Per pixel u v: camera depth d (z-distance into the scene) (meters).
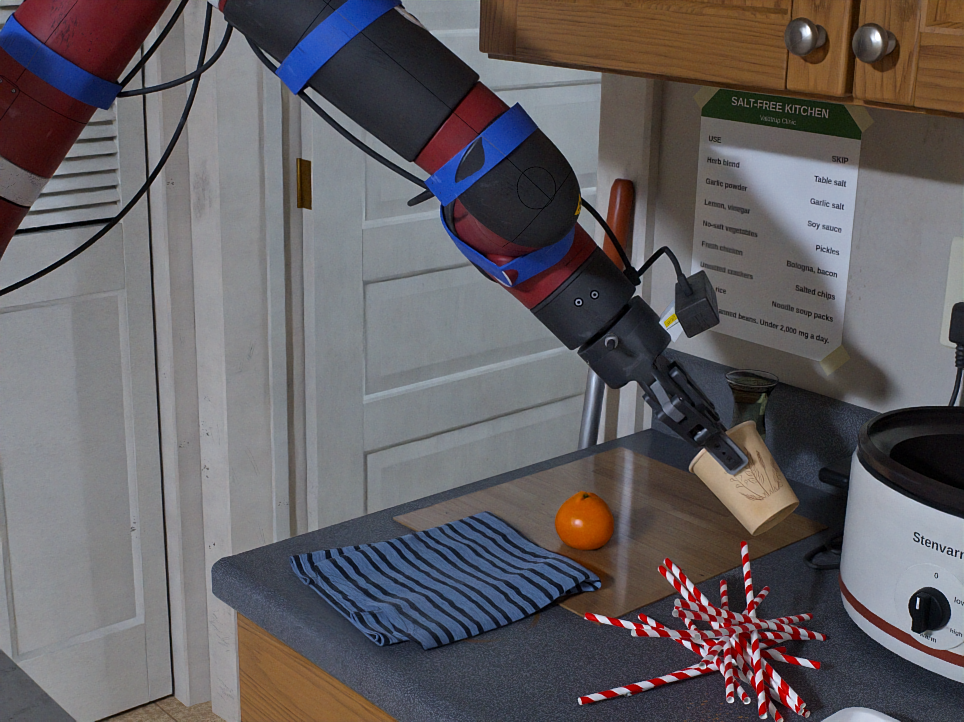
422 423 2.821
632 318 1.216
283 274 2.543
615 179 1.676
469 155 1.060
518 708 1.102
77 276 2.474
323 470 2.676
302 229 2.560
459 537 1.381
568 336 1.225
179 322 2.584
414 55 1.049
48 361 2.487
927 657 1.139
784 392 1.565
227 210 2.447
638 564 1.352
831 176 1.489
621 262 1.688
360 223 2.596
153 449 2.662
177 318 2.580
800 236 1.533
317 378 2.614
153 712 2.783
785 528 1.441
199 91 2.404
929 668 1.142
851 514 1.219
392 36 1.046
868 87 1.069
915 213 1.421
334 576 1.300
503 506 1.481
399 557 1.334
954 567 1.104
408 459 2.822
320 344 2.600
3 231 1.238
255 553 1.362
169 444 2.654
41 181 1.242
